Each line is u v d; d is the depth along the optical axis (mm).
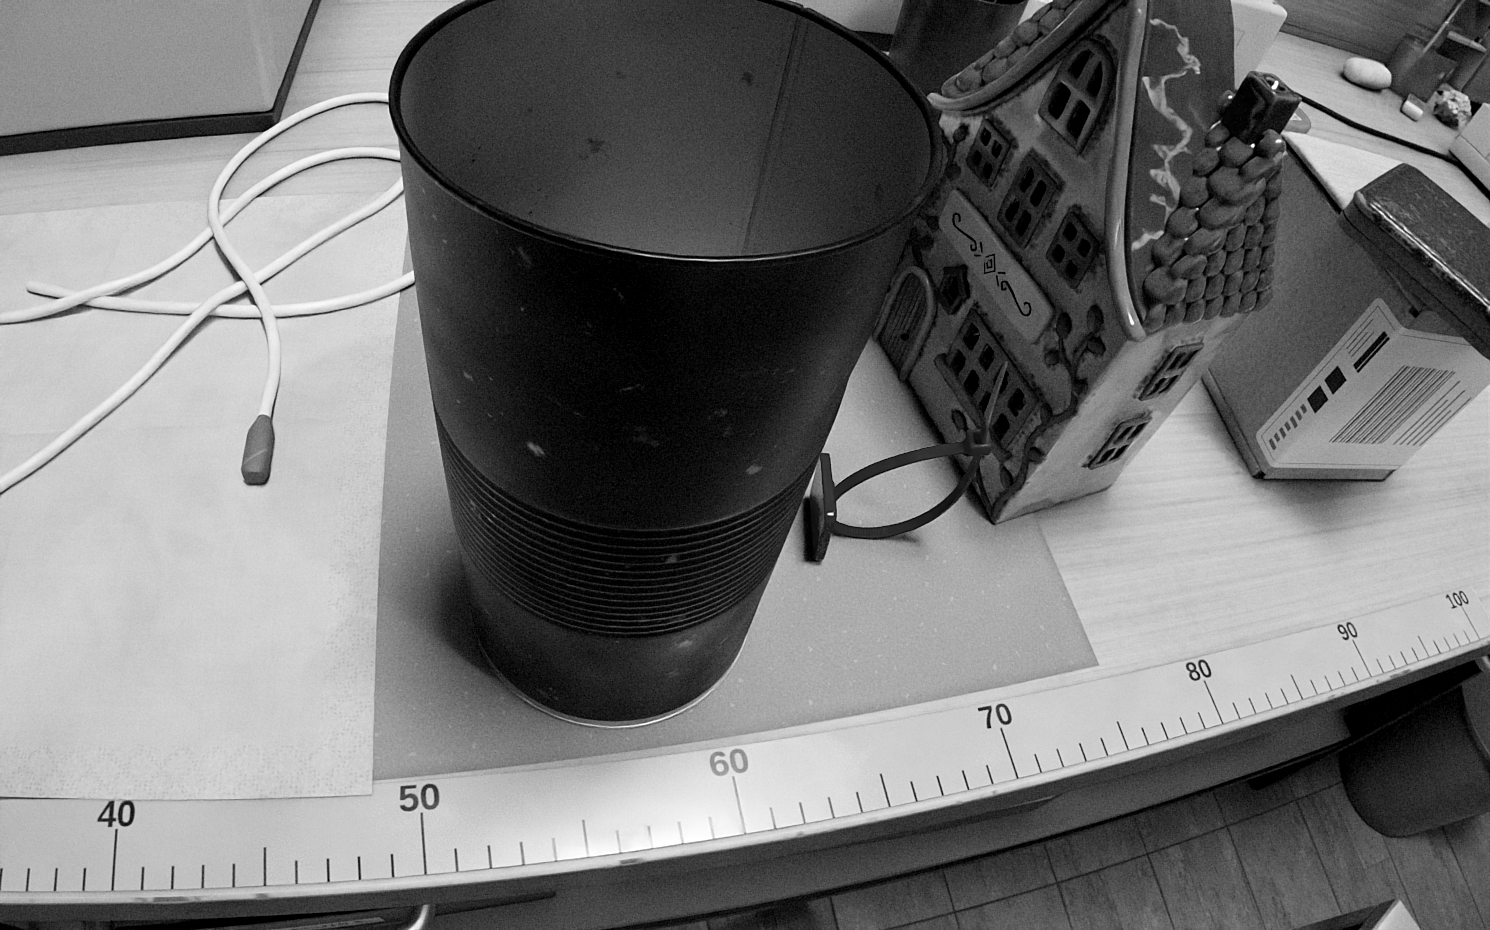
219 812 234
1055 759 298
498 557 208
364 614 284
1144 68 235
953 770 290
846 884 870
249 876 225
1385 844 1248
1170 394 322
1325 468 405
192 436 310
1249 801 1264
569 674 245
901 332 390
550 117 199
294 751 251
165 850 223
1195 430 420
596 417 151
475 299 139
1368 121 781
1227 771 1020
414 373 350
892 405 388
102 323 333
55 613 256
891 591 330
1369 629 362
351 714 263
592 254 122
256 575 283
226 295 345
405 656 279
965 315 347
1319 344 363
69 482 286
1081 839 1187
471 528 211
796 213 216
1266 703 327
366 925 750
